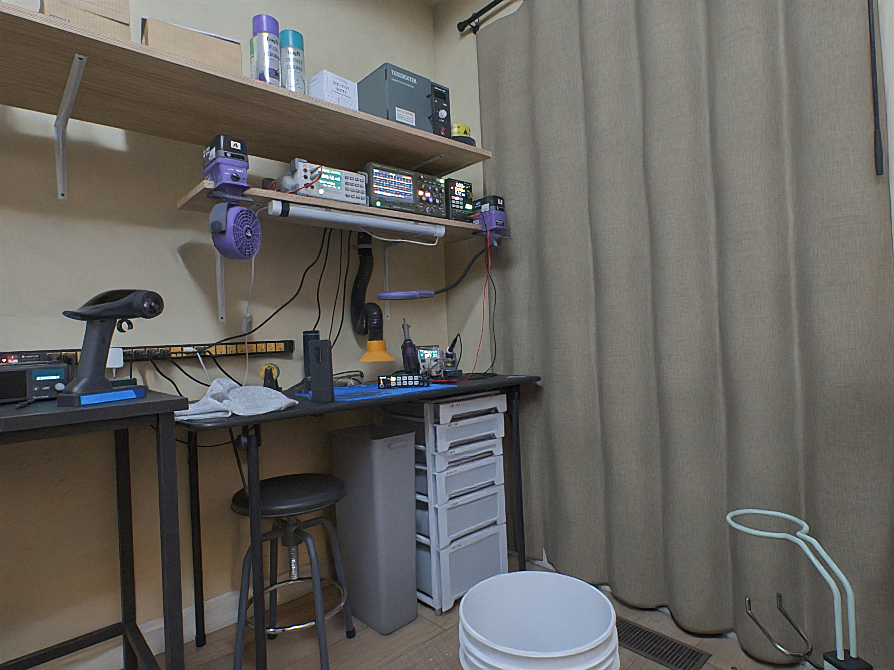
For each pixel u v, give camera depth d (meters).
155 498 1.527
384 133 1.549
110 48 1.051
